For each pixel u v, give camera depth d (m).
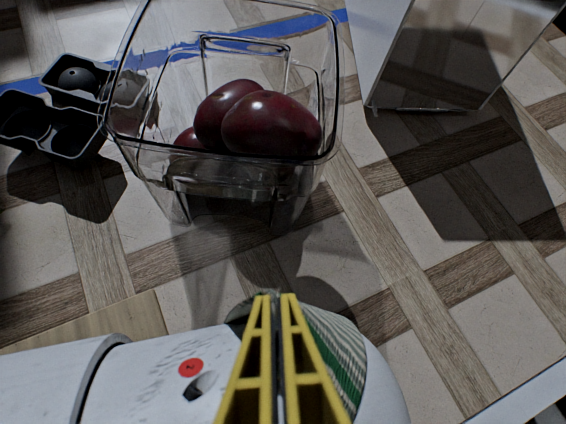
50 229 0.408
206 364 0.141
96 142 0.416
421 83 0.477
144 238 0.413
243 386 0.072
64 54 0.491
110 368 0.143
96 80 0.496
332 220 0.445
